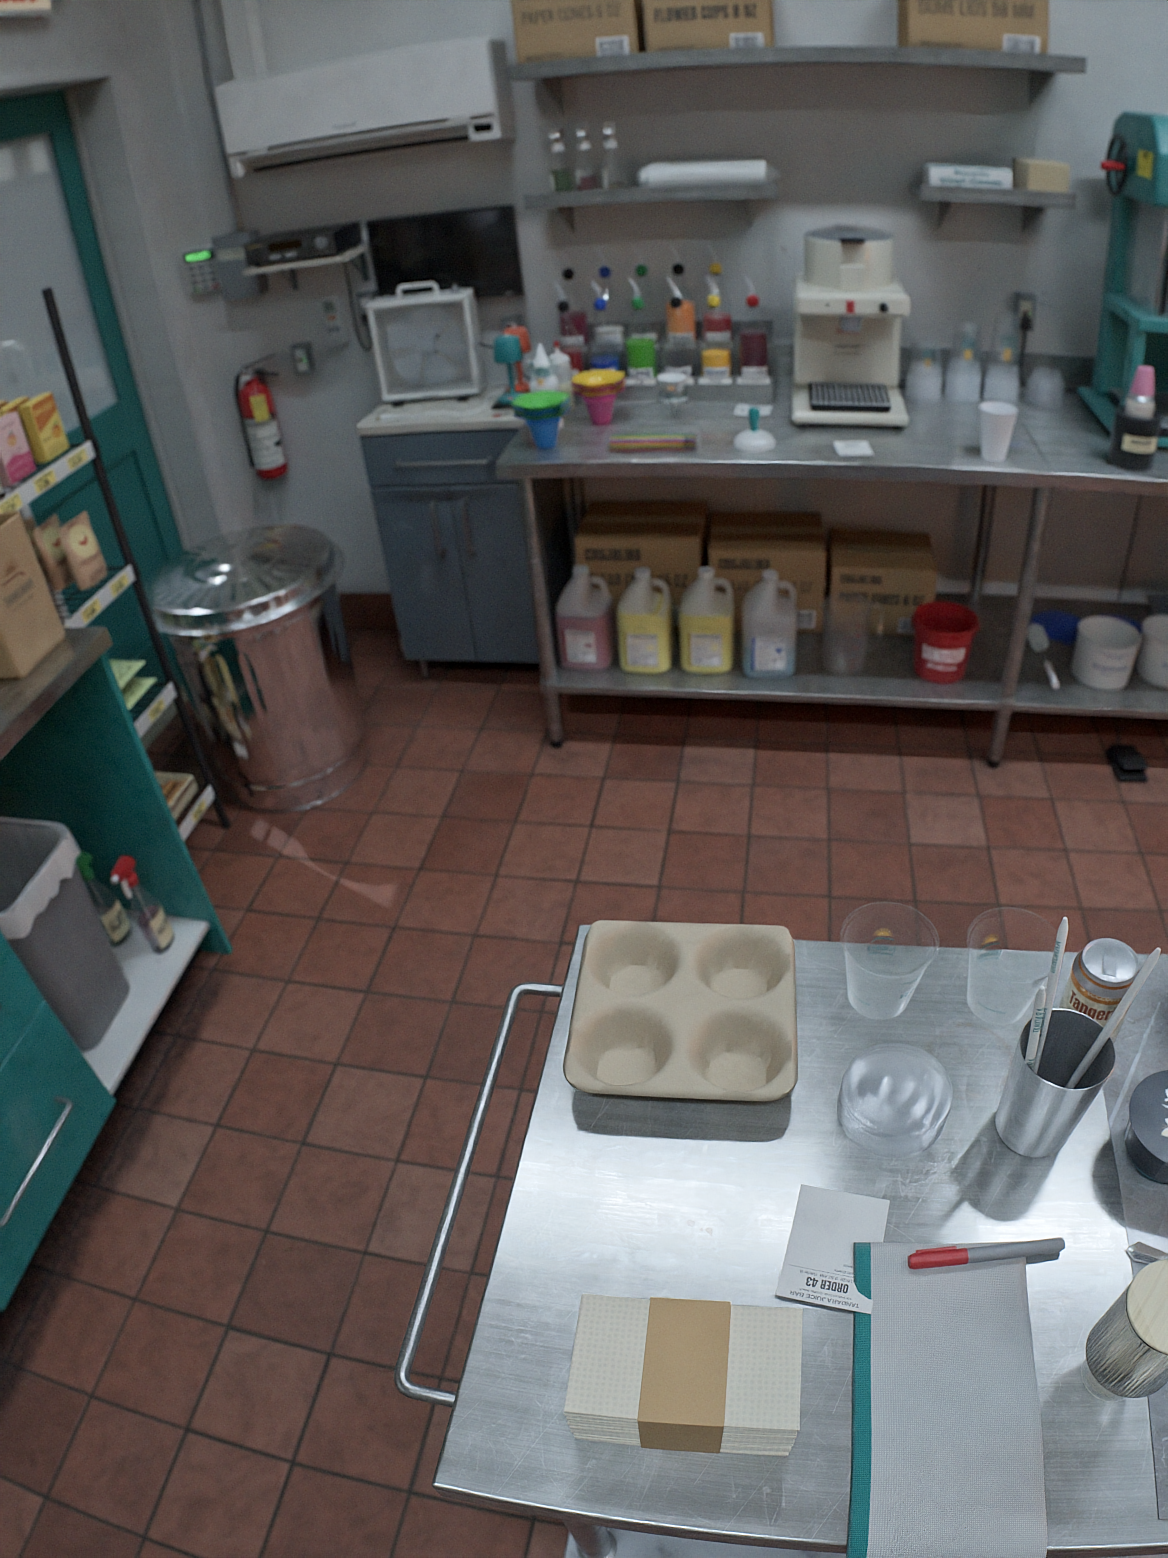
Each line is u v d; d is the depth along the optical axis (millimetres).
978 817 2463
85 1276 1638
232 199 2647
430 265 2643
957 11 1833
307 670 2519
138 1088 2002
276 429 3060
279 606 2363
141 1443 1376
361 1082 1992
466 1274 1630
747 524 2844
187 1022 2149
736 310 2634
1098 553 2834
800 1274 744
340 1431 1401
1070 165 2178
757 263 2538
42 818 2150
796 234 2466
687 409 2516
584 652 2733
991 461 2097
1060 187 2053
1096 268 2327
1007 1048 899
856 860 2387
